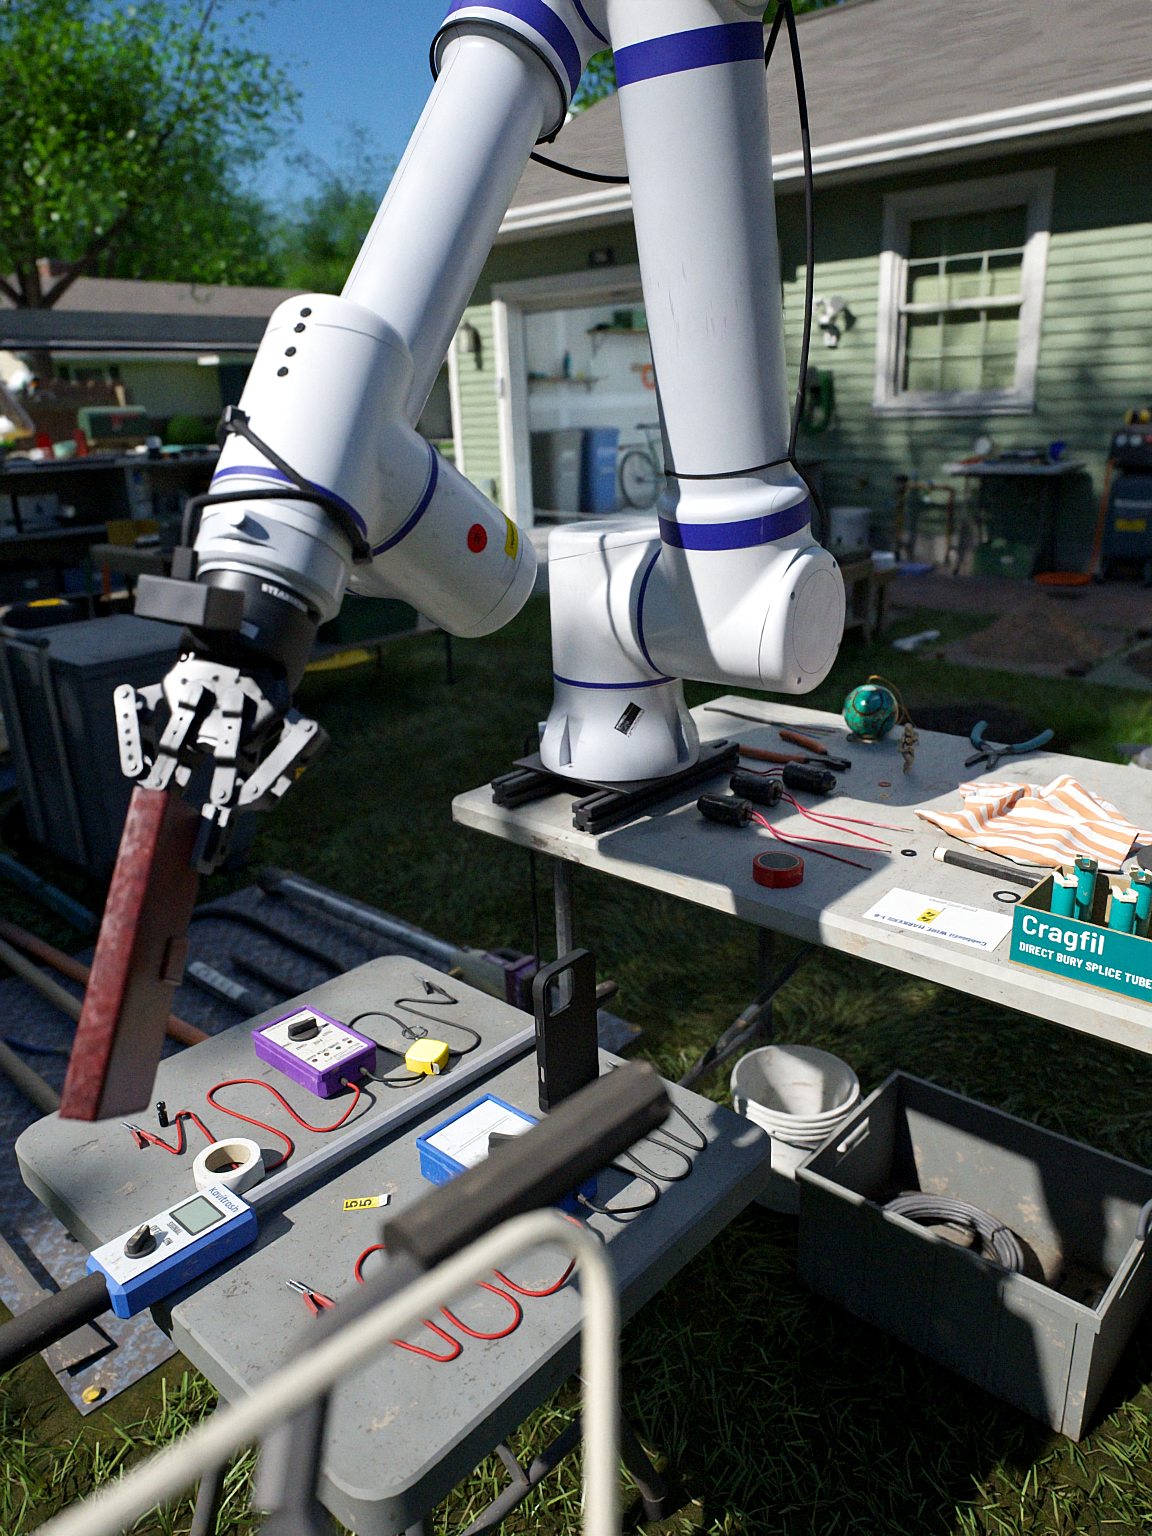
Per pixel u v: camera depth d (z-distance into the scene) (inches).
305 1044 44.07
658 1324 58.34
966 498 283.93
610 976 93.77
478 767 147.48
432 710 178.03
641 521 51.30
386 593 31.72
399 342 27.62
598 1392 11.37
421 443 28.80
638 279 355.36
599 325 460.55
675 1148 38.79
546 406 454.07
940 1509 48.17
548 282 379.60
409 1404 29.37
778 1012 87.37
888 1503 48.52
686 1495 49.20
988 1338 52.71
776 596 42.56
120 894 21.80
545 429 456.18
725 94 35.71
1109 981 33.89
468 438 428.02
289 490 23.89
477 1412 29.06
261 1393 9.39
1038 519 273.03
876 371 308.55
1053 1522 47.45
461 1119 38.58
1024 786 47.50
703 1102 41.49
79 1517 8.37
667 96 35.81
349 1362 9.75
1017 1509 48.05
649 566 46.50
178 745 24.86
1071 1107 74.60
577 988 40.46
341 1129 40.70
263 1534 11.28
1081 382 274.39
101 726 103.98
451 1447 28.25
